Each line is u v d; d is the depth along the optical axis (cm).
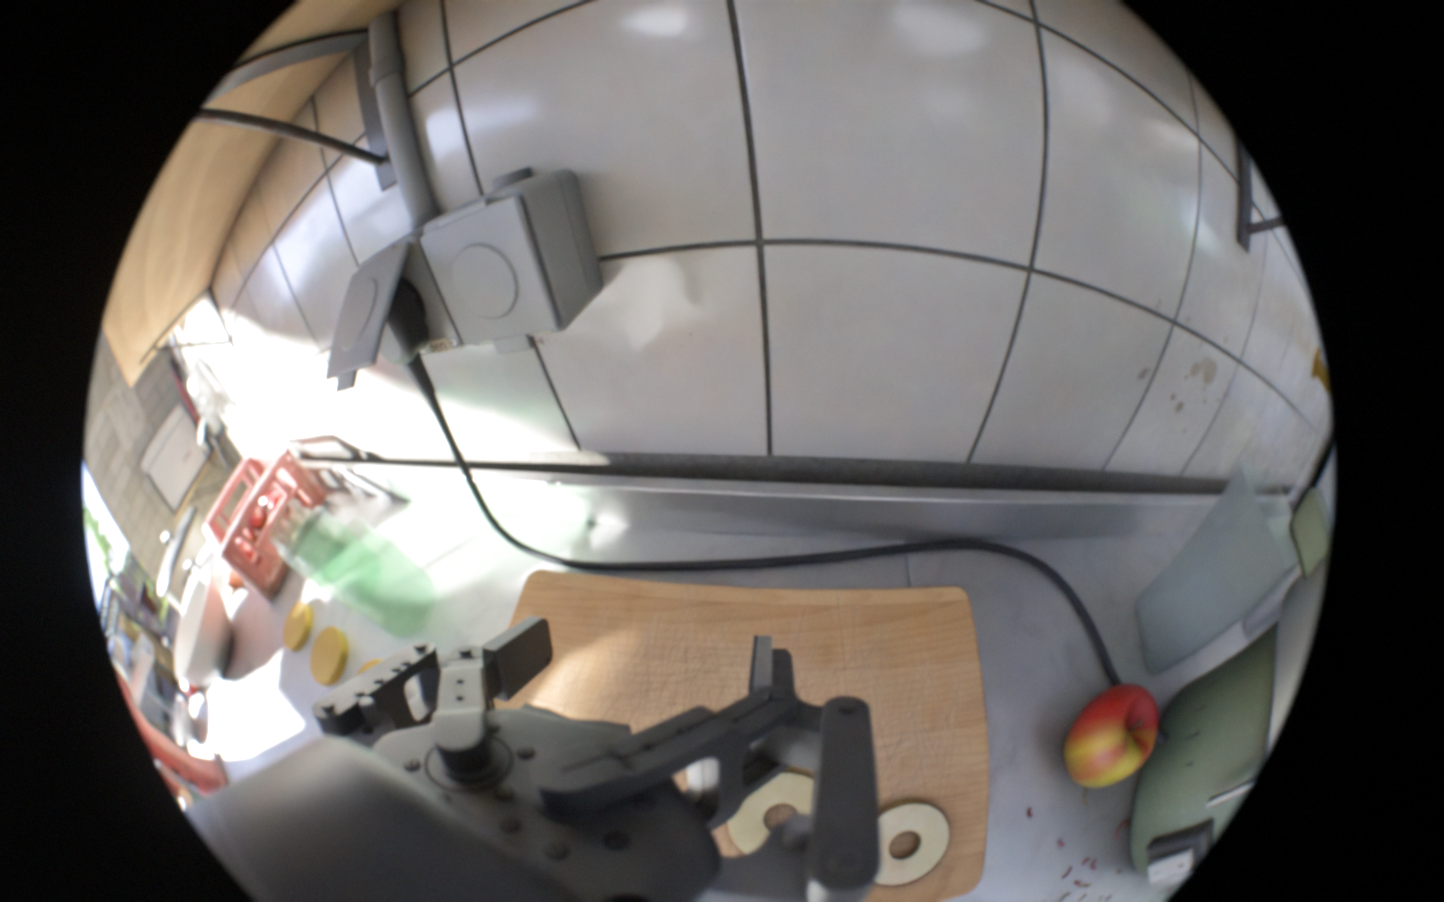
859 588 25.6
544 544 31.6
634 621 24.0
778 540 29.3
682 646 22.5
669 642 22.8
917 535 26.8
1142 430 18.0
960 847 10.9
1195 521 18.2
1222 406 11.9
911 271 16.7
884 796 14.5
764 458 28.9
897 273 17.0
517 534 32.7
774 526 28.6
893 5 6.3
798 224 16.3
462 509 35.8
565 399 27.2
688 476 31.8
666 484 27.8
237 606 27.2
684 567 28.0
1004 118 9.0
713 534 30.4
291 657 23.0
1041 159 9.7
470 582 29.5
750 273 18.6
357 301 13.7
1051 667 17.9
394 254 13.4
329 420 35.2
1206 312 8.8
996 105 8.7
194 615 18.1
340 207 15.1
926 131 11.1
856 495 25.0
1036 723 15.7
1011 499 22.6
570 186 15.2
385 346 16.3
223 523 79.1
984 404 21.3
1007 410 21.1
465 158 14.2
